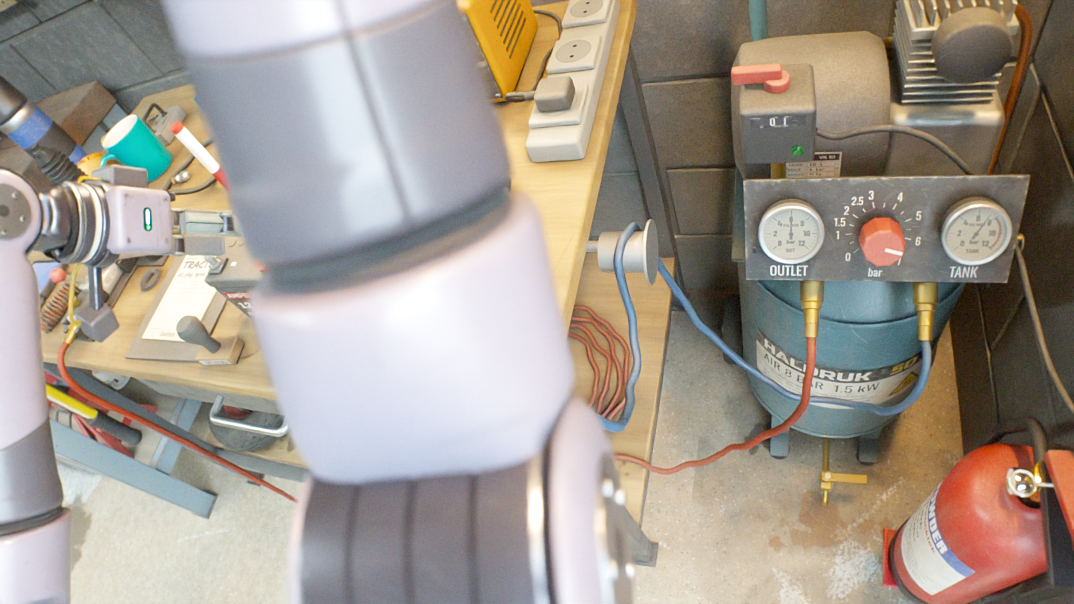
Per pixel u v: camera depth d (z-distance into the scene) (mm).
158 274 811
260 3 107
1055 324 688
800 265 617
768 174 657
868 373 784
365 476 151
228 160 126
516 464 143
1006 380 850
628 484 1034
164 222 464
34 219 370
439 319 126
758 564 1067
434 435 136
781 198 586
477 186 134
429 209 126
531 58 801
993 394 905
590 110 673
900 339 714
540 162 679
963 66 475
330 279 130
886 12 757
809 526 1073
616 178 1176
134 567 1511
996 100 546
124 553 1549
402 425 135
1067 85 647
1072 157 650
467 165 131
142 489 1343
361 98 116
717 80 929
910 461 1070
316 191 119
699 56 900
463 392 131
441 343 127
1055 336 686
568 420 158
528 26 786
